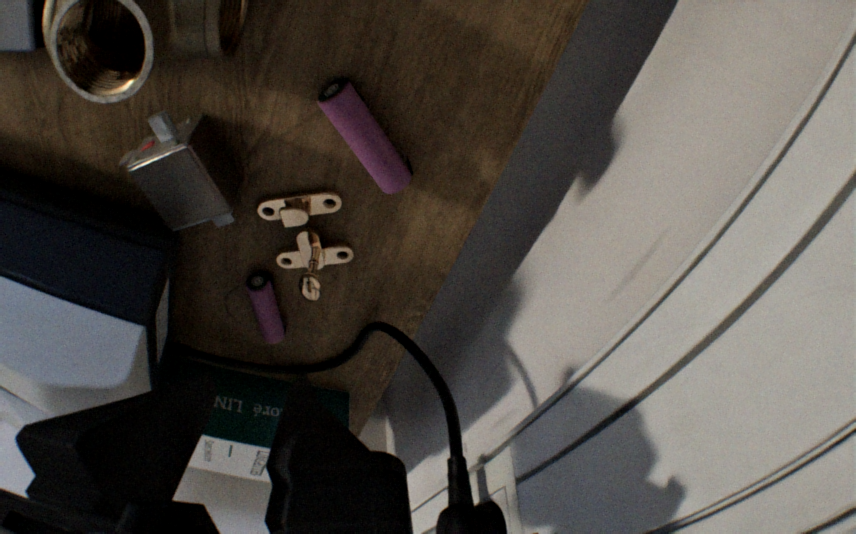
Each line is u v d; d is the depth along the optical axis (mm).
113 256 232
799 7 126
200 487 502
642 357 144
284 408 121
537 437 196
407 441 546
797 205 92
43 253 207
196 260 307
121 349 202
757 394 95
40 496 82
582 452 163
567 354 272
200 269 314
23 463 404
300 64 214
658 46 223
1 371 164
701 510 102
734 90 168
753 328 102
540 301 316
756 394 96
